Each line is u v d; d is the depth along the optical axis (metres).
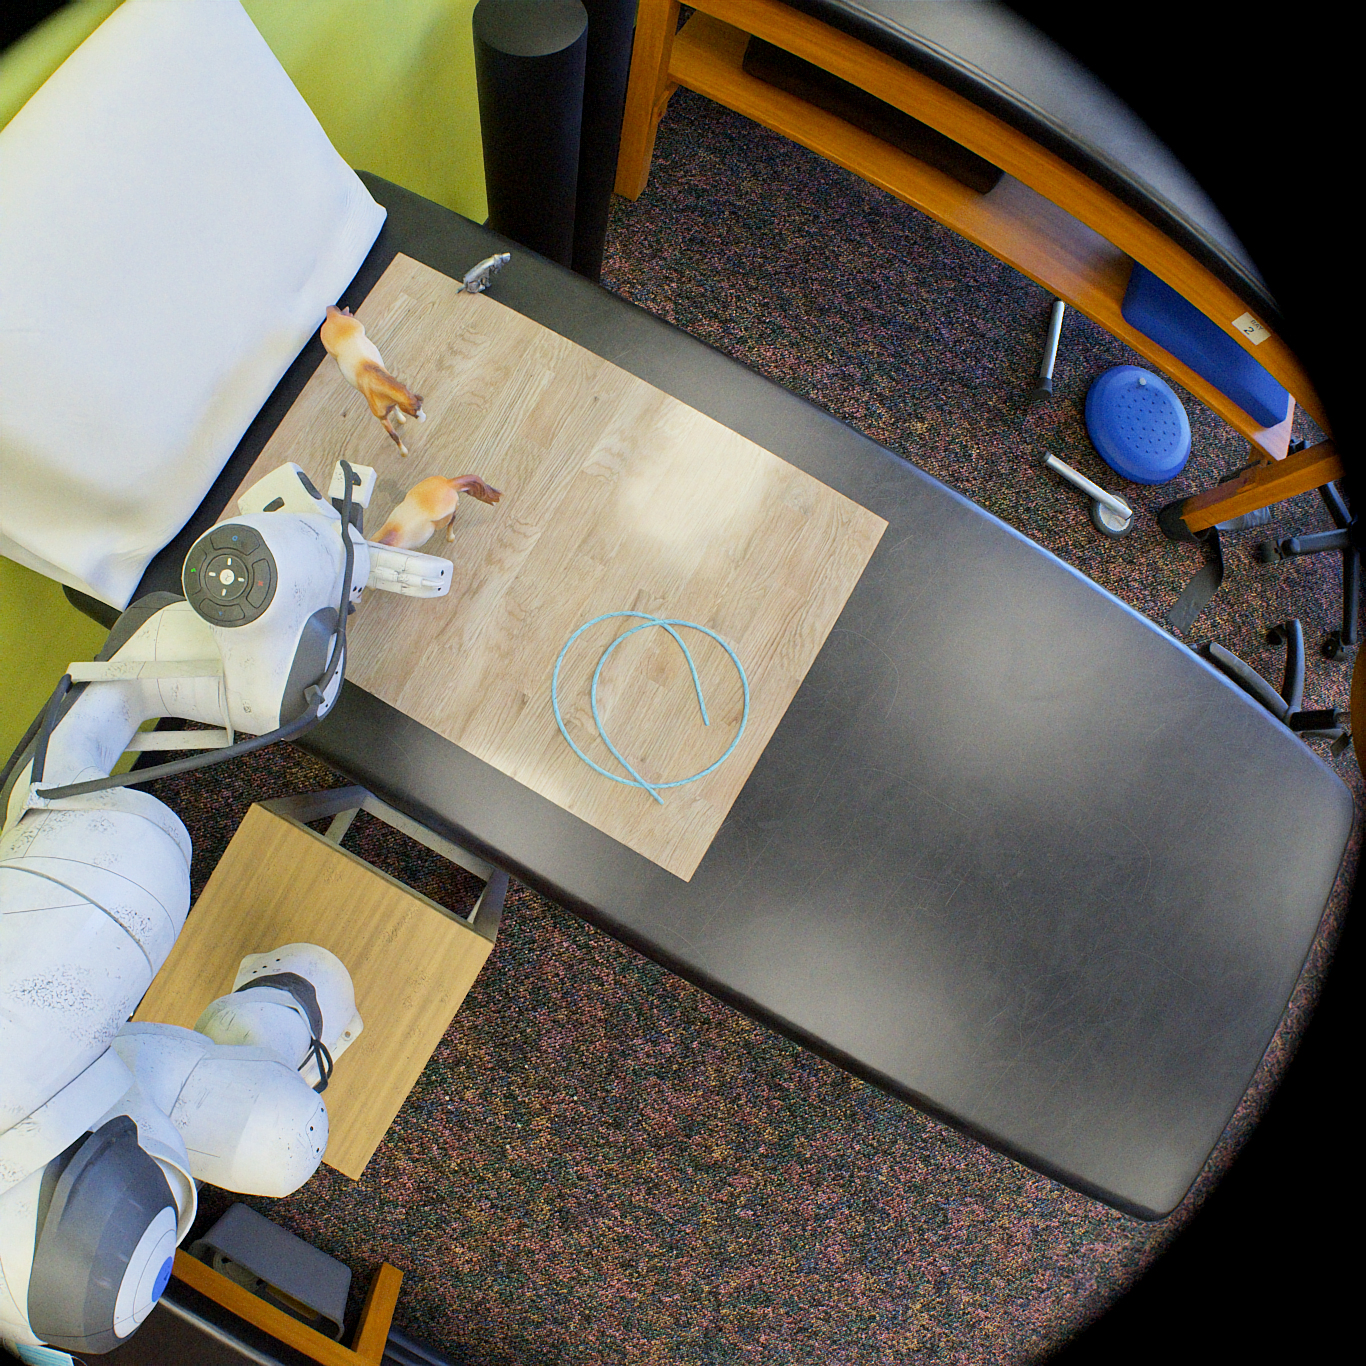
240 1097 0.599
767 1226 1.579
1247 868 0.893
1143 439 1.667
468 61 1.210
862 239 1.768
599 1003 1.621
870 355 1.741
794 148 1.789
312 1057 0.869
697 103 1.800
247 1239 1.470
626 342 0.951
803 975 0.886
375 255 0.960
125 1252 0.298
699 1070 1.609
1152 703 0.912
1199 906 0.890
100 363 0.706
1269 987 0.880
